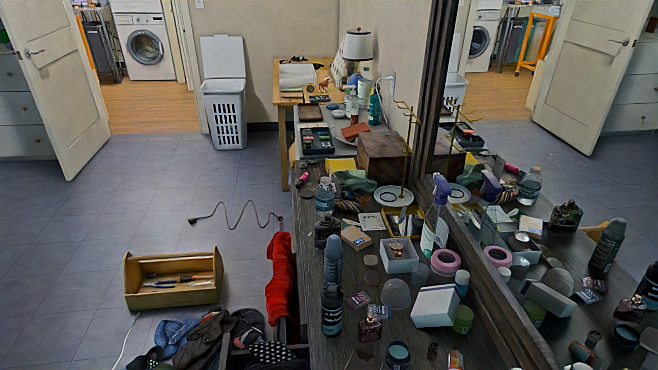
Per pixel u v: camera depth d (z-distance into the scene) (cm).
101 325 207.9
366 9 254.7
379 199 149.6
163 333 201.9
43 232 273.0
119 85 545.3
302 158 180.8
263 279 235.6
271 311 146.4
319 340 97.5
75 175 335.6
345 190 156.4
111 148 382.2
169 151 377.9
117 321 210.0
